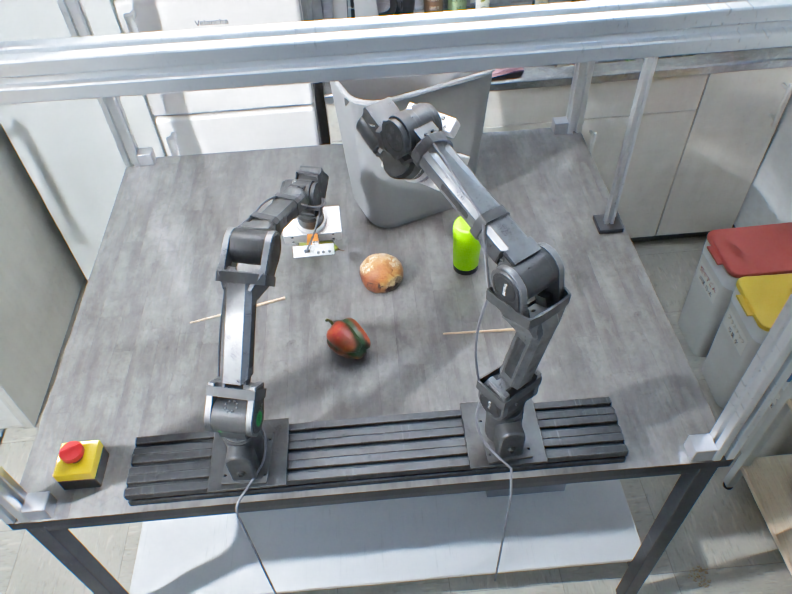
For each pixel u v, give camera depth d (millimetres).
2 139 2214
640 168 2409
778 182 2360
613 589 1839
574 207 1706
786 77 2185
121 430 1305
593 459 1206
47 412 1340
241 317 1071
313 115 2093
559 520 1739
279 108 2079
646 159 2381
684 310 2390
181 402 1344
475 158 1629
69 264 2613
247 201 1773
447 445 1209
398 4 2290
